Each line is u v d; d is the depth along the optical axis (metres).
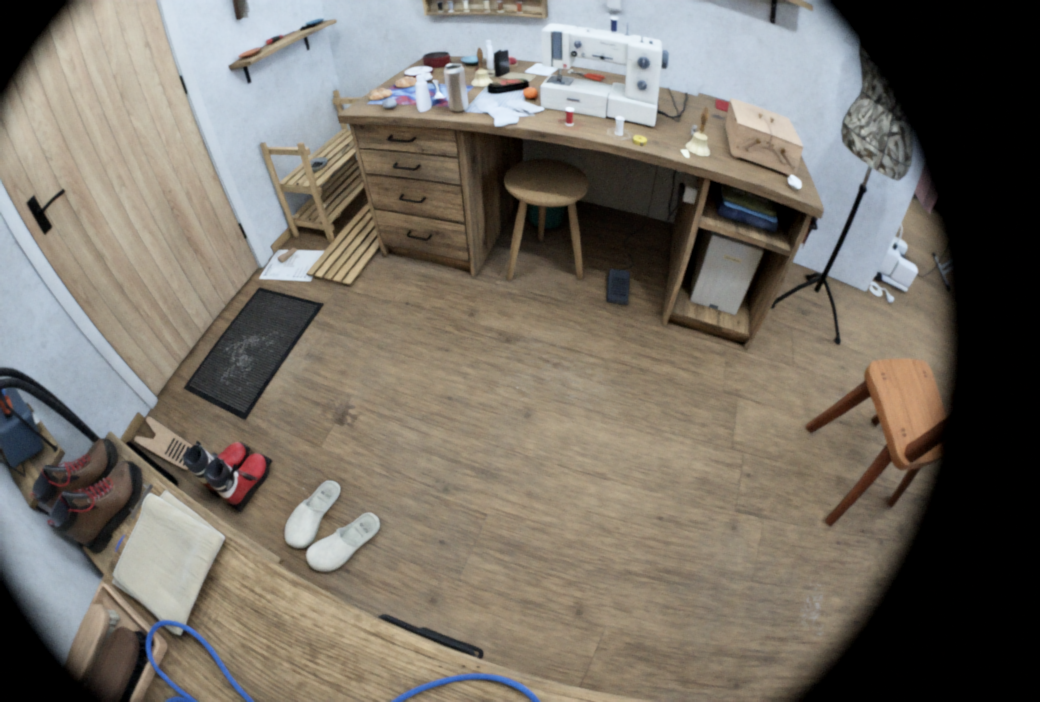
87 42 0.900
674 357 1.629
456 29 1.793
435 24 1.805
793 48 1.135
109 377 1.474
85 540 0.807
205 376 1.797
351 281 2.029
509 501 1.370
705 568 1.124
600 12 1.468
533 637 1.086
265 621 0.393
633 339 1.704
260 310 2.005
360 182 2.408
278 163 2.088
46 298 1.123
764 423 1.394
